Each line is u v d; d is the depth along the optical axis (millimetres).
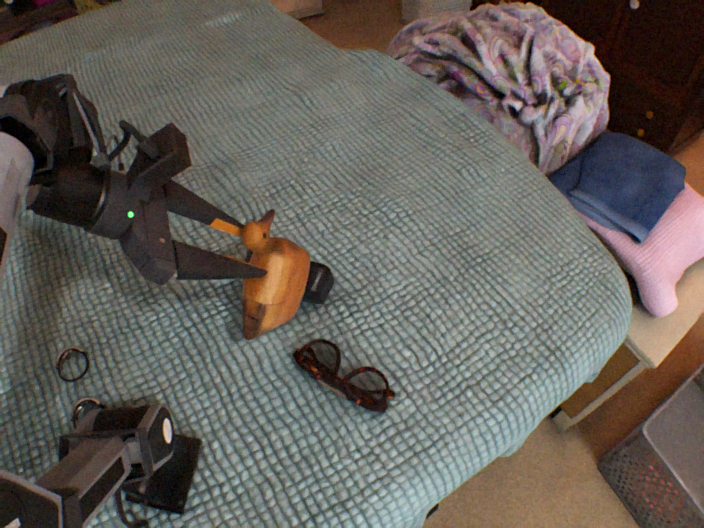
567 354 645
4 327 665
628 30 1738
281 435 578
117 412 441
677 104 1701
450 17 1177
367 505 524
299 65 1145
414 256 757
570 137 994
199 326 675
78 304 696
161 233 419
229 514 514
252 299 551
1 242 242
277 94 1057
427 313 688
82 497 285
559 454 1162
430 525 1063
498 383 619
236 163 886
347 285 722
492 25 1067
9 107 258
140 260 399
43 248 753
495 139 943
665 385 1271
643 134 1902
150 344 656
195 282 722
